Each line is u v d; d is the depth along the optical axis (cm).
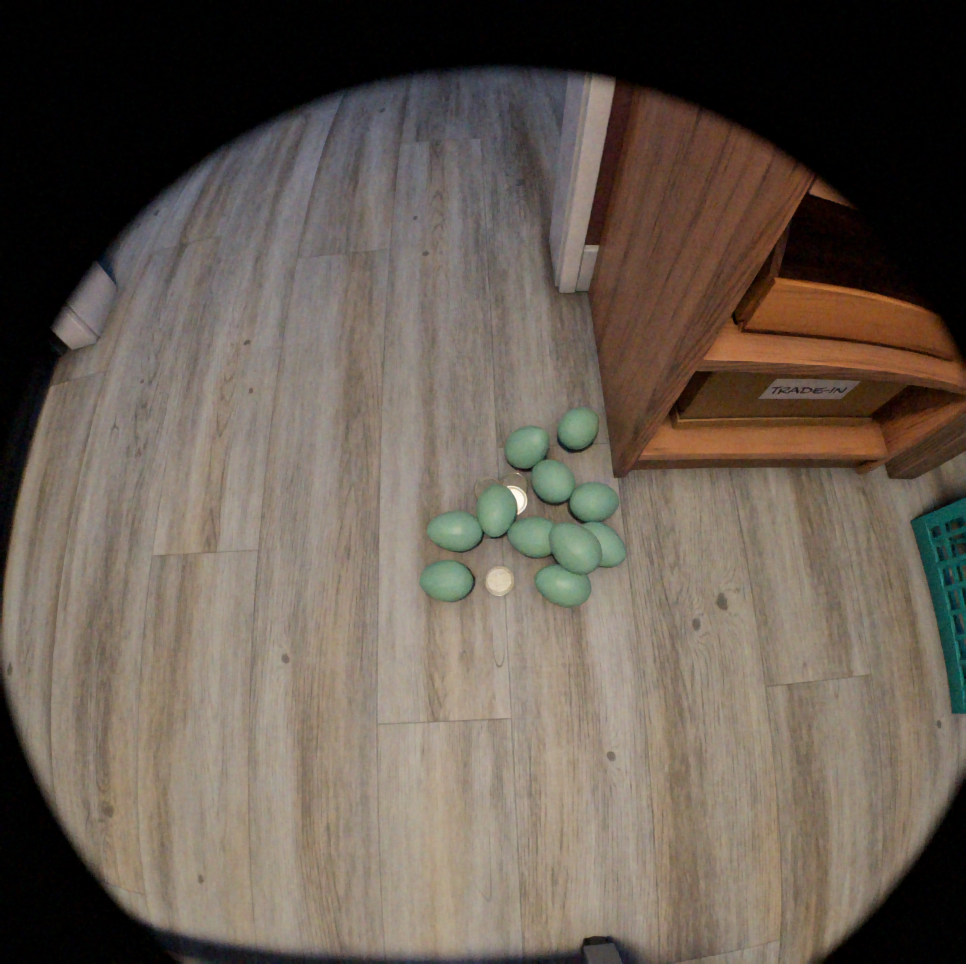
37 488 67.0
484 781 57.6
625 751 58.6
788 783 57.4
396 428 69.2
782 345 41.3
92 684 59.7
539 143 86.2
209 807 56.2
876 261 44.2
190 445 68.6
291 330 73.6
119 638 61.3
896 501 67.2
